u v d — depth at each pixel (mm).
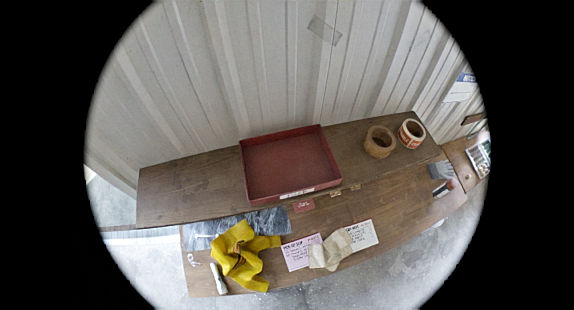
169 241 1648
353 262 816
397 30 377
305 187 522
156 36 272
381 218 927
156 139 507
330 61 447
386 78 510
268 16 316
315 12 326
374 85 554
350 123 645
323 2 297
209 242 872
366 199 988
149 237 1646
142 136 471
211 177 543
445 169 1034
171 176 544
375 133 597
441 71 537
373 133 595
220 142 604
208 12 261
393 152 582
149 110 395
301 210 955
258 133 623
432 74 524
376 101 596
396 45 411
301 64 438
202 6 249
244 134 579
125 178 611
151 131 474
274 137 585
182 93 412
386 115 668
